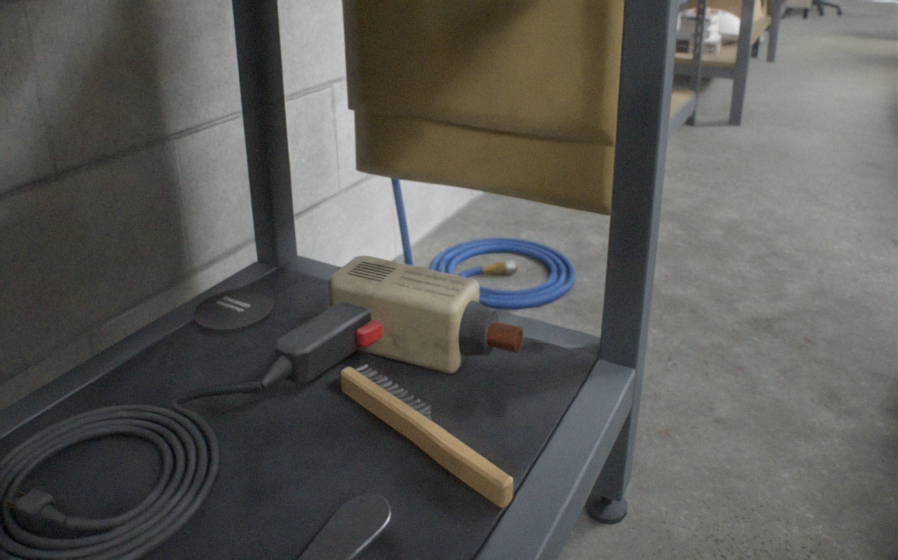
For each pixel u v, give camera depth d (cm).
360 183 151.0
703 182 214.7
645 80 72.4
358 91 109.1
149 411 76.2
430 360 83.2
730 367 124.8
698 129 270.6
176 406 76.6
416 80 103.5
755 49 422.2
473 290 84.4
